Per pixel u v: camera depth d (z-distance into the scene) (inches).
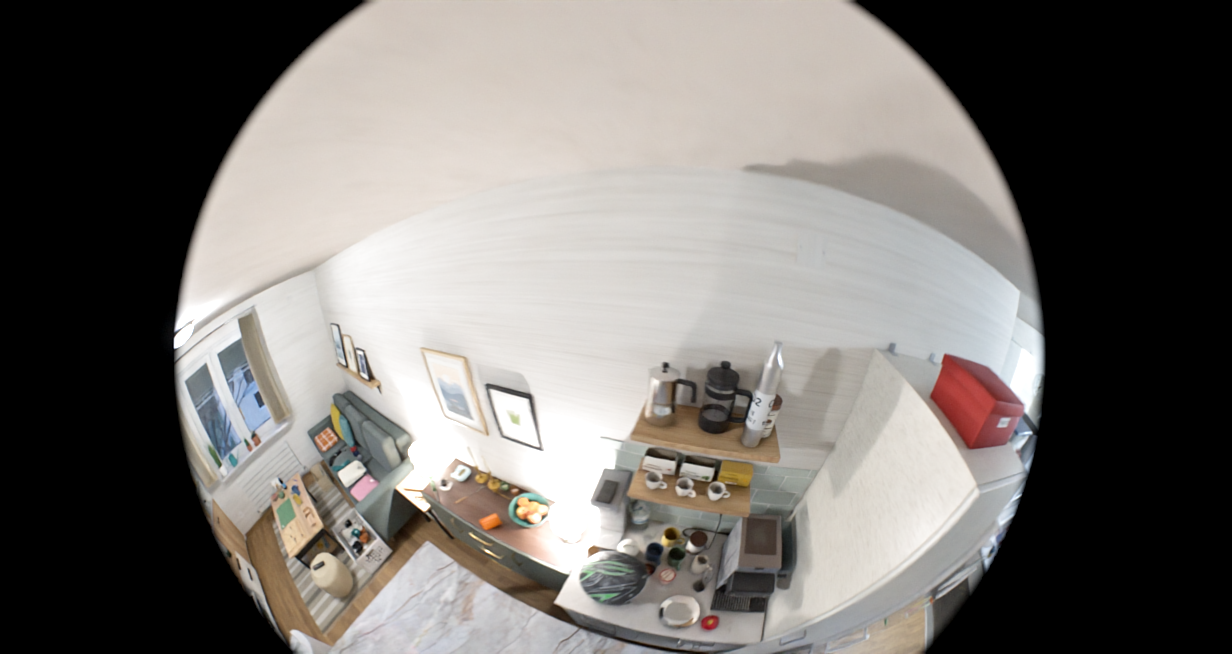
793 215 22.68
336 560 40.46
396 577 32.25
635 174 26.77
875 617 12.28
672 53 5.39
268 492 44.77
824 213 21.02
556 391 44.35
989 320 11.18
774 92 6.52
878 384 22.28
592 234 31.65
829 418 30.02
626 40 4.78
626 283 32.97
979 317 12.65
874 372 23.54
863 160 9.48
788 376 30.30
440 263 42.08
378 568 51.90
